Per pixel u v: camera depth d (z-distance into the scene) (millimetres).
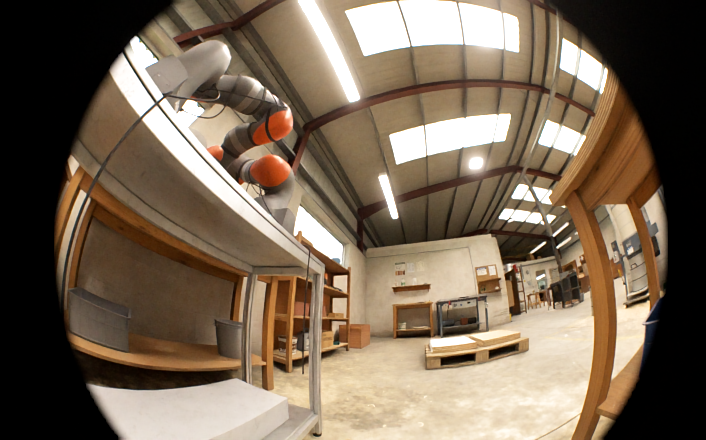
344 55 1868
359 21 1255
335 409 733
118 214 203
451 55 1773
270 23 939
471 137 3755
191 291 891
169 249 696
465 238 4785
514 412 359
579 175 172
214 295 1092
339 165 4175
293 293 1569
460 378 1026
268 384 842
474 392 729
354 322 3997
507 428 280
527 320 2882
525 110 2460
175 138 126
